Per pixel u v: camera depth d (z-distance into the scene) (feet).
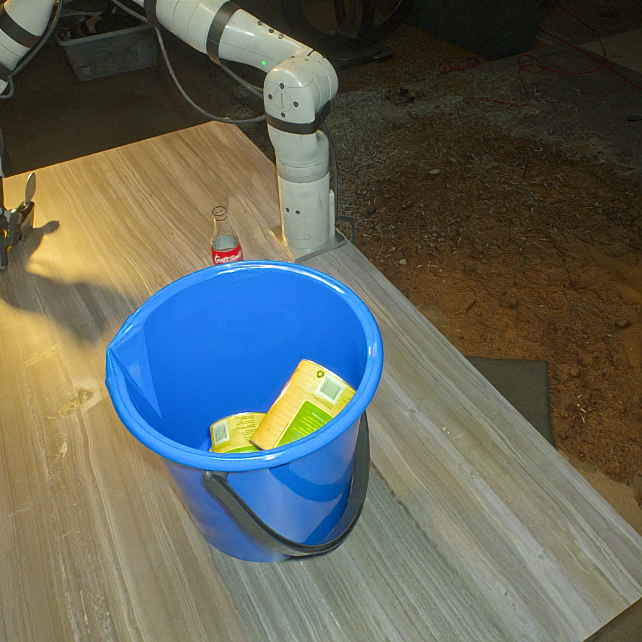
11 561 2.355
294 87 2.904
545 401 5.875
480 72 11.396
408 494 2.515
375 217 8.134
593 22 12.944
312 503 2.062
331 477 2.031
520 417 2.775
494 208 8.234
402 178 8.765
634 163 8.994
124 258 3.673
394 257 7.519
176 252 3.702
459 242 7.694
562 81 11.032
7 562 2.353
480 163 8.996
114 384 1.847
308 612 2.194
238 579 2.284
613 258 7.415
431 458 2.634
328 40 11.842
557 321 6.647
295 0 11.066
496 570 2.284
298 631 2.149
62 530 2.441
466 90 10.846
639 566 2.281
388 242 7.746
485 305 6.835
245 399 2.715
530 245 7.642
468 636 2.123
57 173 4.390
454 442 2.689
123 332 2.025
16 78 11.734
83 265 3.635
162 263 3.630
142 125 10.233
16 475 2.626
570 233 7.750
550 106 10.350
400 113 10.023
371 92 11.145
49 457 2.686
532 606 2.189
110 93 11.152
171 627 2.169
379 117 9.900
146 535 2.417
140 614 2.203
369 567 2.304
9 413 2.864
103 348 3.147
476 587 2.241
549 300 6.888
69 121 10.403
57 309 3.367
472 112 10.142
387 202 8.322
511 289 7.023
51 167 4.452
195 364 2.416
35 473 2.630
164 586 2.272
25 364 3.082
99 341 3.184
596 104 10.360
